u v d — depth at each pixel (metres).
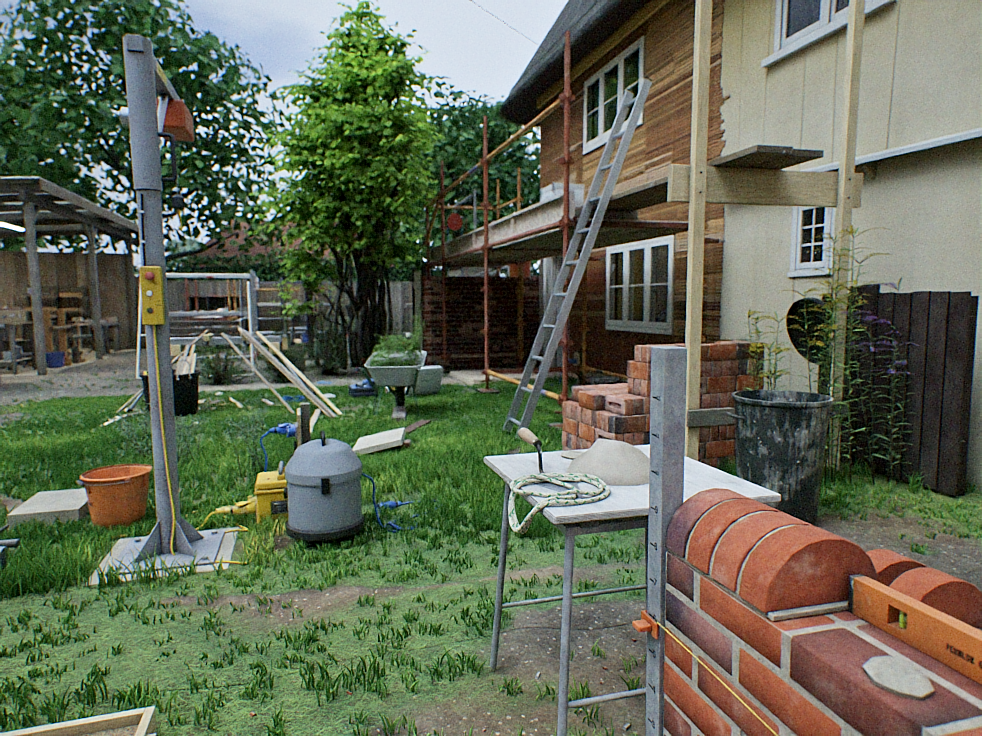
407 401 7.212
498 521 3.177
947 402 3.612
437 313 10.558
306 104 9.682
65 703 1.826
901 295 3.858
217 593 2.456
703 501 1.260
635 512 1.415
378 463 4.137
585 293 8.101
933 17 3.950
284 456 4.386
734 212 5.745
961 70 3.795
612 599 2.405
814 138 4.847
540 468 1.701
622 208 5.468
